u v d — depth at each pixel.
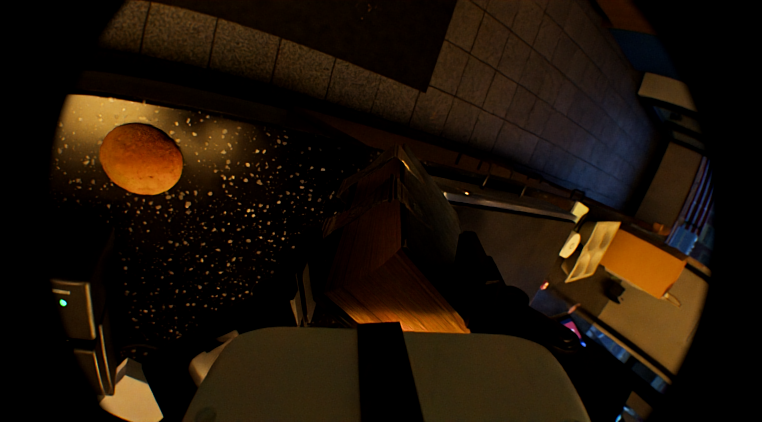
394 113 1.257
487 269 0.117
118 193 0.275
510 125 1.638
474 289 0.119
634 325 1.514
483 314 0.112
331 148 0.370
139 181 0.259
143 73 0.782
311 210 0.396
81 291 0.198
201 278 0.362
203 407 0.061
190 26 0.788
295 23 0.923
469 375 0.069
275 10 0.877
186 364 0.086
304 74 1.016
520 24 1.354
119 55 0.724
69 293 0.192
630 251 0.930
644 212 3.190
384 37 1.085
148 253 0.316
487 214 0.417
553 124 1.831
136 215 0.293
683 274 1.324
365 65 1.102
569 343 0.092
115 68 0.734
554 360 0.075
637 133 2.578
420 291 0.132
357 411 0.060
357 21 1.011
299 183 0.370
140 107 0.254
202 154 0.302
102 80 0.651
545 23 1.425
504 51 1.383
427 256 0.127
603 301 1.505
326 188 0.392
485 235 0.438
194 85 0.868
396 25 1.083
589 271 0.978
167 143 0.271
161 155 0.265
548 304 1.027
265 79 0.963
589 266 0.986
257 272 0.399
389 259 0.123
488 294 0.114
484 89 1.432
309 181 0.376
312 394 0.064
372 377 0.067
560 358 0.092
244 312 0.104
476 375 0.069
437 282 0.123
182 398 0.076
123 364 0.354
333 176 0.389
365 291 0.134
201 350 0.091
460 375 0.069
